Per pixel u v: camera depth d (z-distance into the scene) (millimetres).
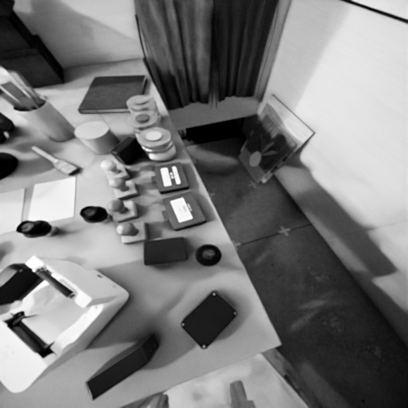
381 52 582
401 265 788
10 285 296
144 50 820
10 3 552
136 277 341
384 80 602
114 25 719
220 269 346
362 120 712
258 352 282
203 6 702
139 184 454
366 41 607
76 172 476
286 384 351
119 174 444
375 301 1004
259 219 1301
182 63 876
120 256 361
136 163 490
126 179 458
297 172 1213
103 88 660
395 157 656
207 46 835
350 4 609
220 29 787
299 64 882
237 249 1190
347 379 862
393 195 711
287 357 906
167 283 335
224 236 380
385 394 835
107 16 690
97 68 778
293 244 1204
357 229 933
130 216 386
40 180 464
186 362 277
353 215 923
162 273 344
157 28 735
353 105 722
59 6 634
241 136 1763
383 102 627
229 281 335
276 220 1295
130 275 343
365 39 608
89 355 283
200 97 1091
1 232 389
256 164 1408
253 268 1128
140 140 431
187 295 324
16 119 598
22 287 318
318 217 1187
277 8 798
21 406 255
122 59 832
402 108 586
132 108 504
